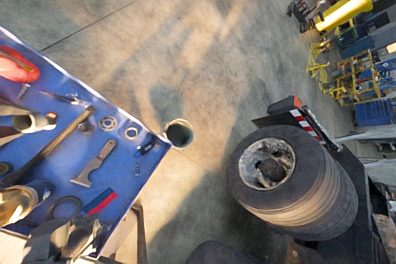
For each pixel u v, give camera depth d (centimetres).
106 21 132.3
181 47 173.1
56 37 110.5
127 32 141.0
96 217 36.8
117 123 52.4
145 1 158.1
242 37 247.3
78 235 32.1
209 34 203.9
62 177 42.2
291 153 110.4
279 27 338.2
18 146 38.8
